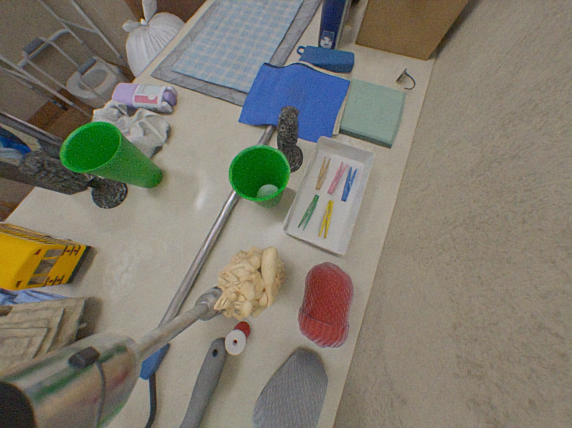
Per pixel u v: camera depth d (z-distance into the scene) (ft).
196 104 1.254
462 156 0.671
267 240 0.978
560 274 0.317
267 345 0.837
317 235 0.975
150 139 1.078
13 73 3.706
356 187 1.053
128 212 1.027
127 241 0.979
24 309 0.718
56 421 0.221
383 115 1.157
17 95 4.244
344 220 0.999
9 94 4.141
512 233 0.413
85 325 0.858
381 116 1.155
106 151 0.898
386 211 1.025
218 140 1.167
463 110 0.780
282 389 0.660
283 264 0.856
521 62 0.586
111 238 0.984
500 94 0.616
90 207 1.036
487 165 0.551
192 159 1.126
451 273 0.520
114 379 0.294
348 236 0.873
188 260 0.949
